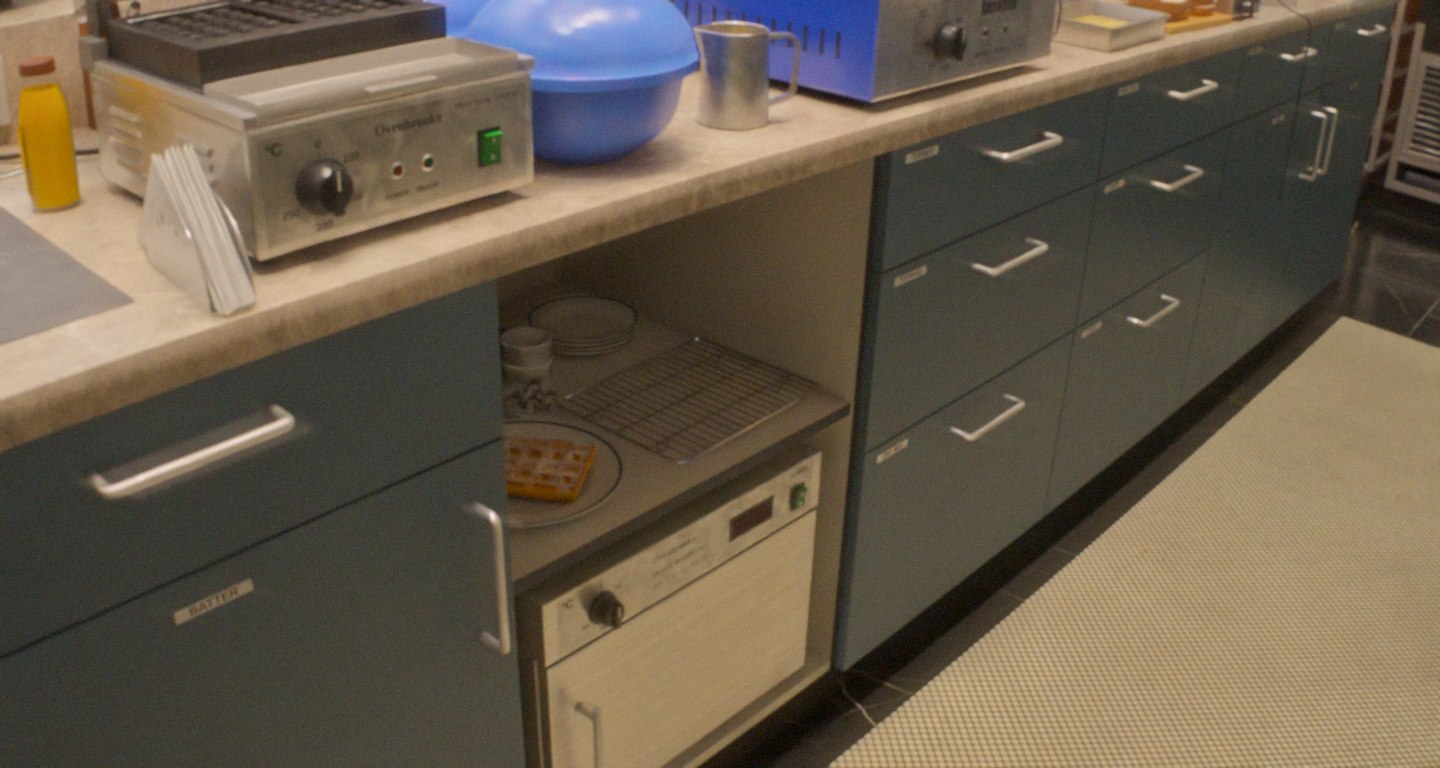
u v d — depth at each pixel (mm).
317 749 1171
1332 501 2632
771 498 1681
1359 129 3319
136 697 994
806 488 1724
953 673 2098
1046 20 1804
